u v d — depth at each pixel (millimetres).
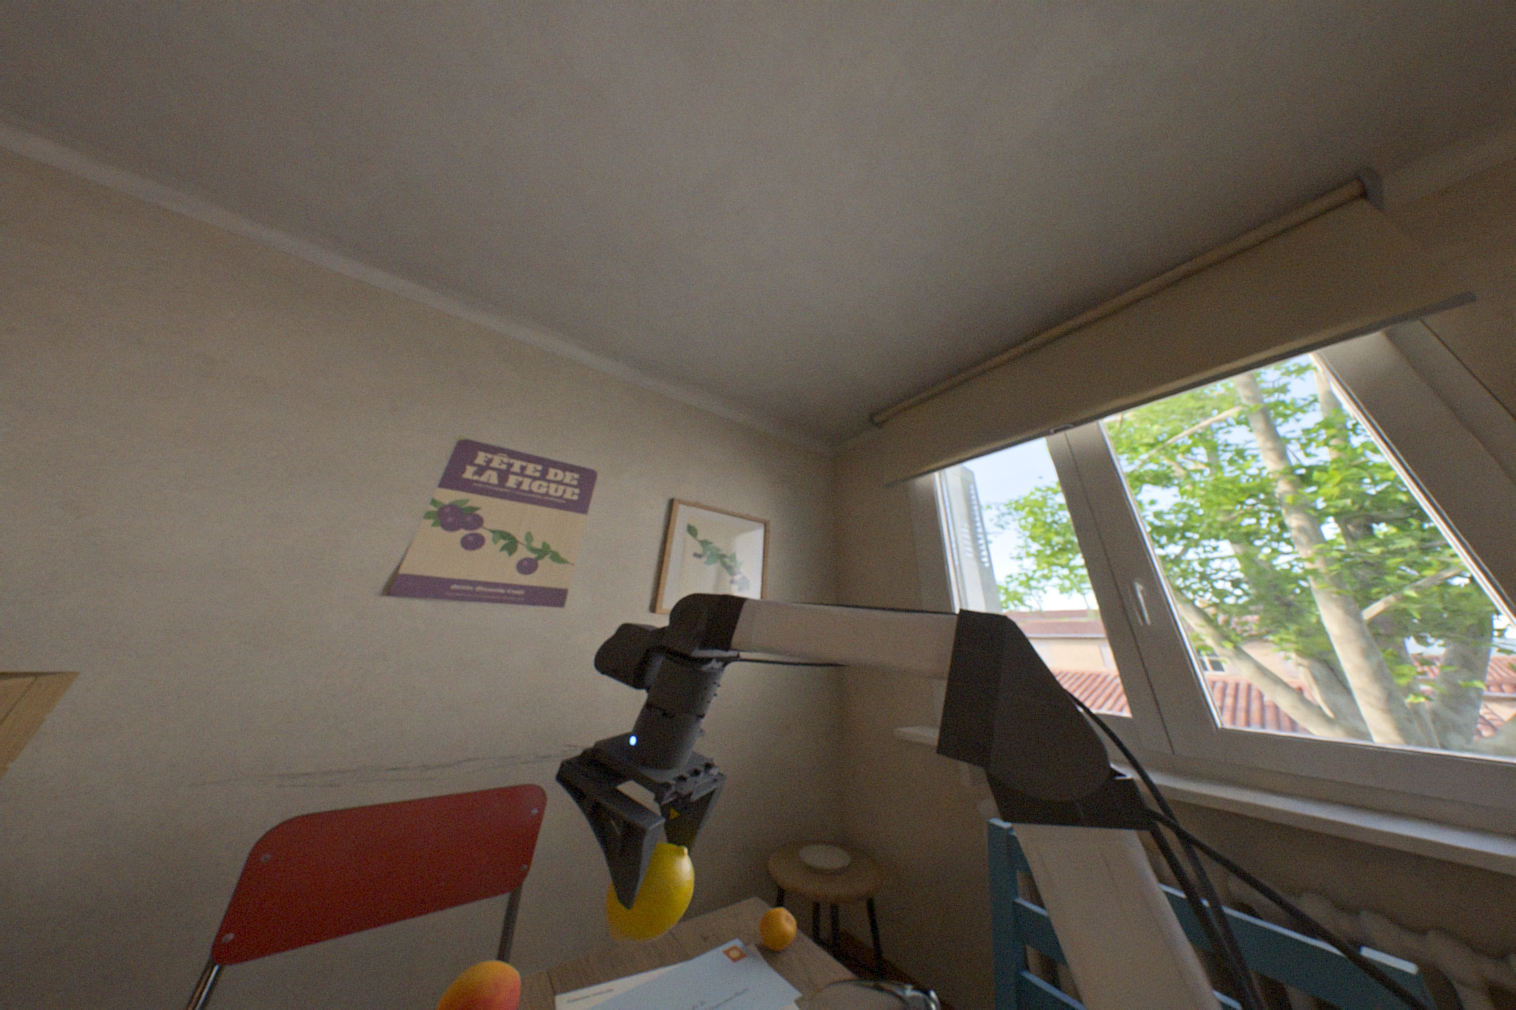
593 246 1145
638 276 1233
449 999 367
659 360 1598
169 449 899
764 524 1783
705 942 511
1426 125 823
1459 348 804
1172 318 1118
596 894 1050
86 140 939
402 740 948
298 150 943
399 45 767
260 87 835
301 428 1035
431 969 859
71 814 698
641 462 1552
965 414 1539
